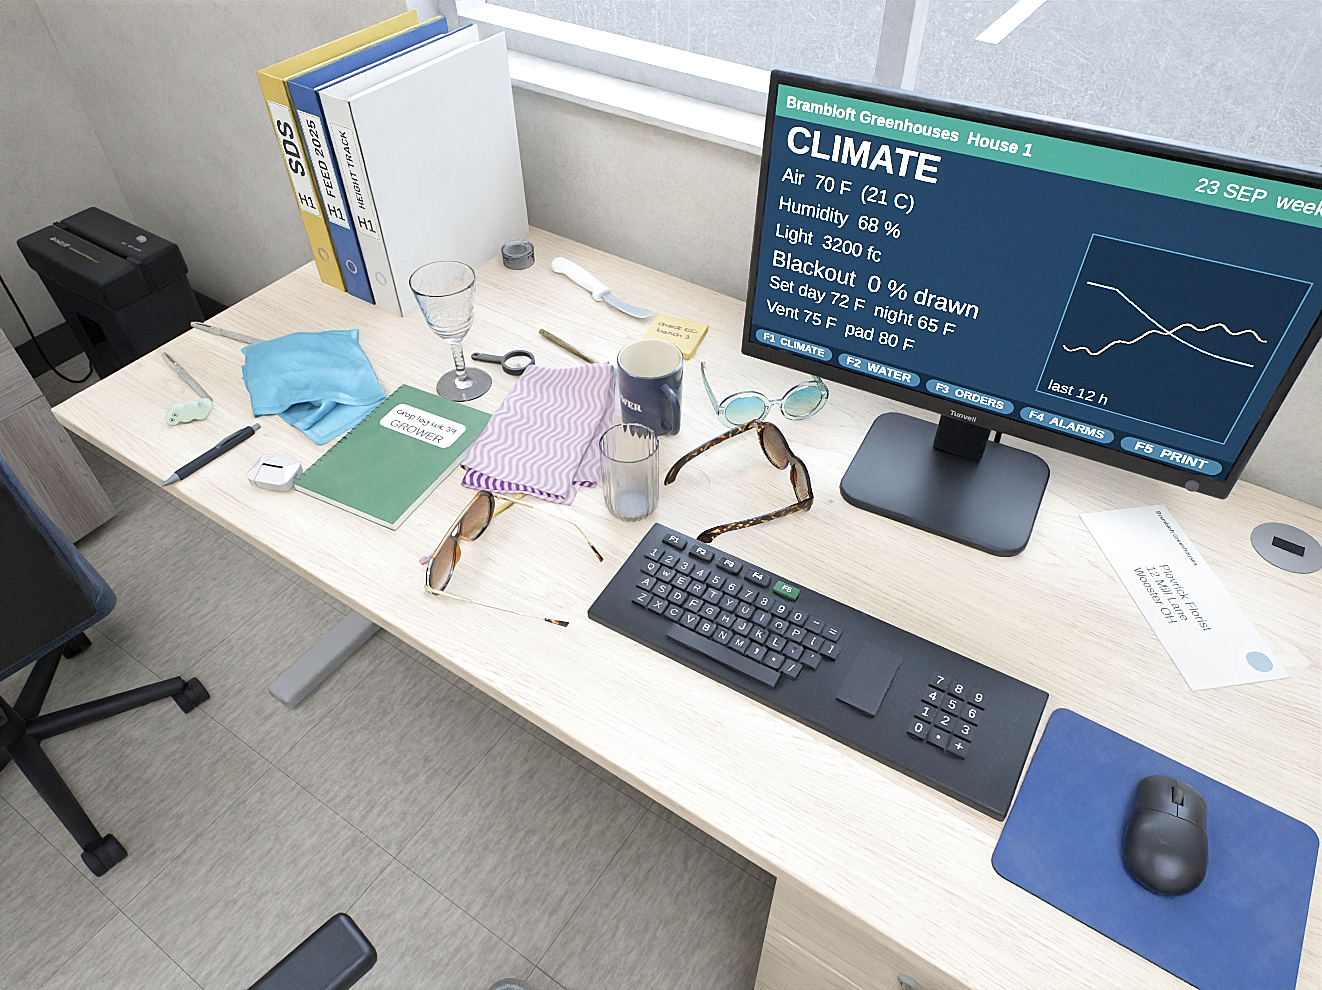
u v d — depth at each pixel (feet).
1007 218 2.822
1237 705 2.882
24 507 3.743
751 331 3.505
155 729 5.551
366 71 3.872
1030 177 2.723
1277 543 3.350
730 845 2.628
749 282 3.389
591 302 4.480
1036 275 2.880
